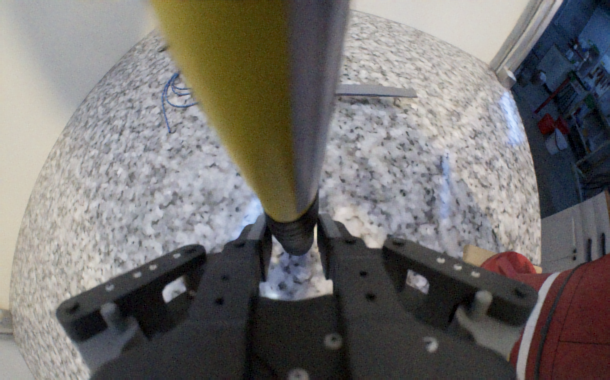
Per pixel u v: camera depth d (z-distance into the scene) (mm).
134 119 284
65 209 217
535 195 235
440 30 384
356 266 51
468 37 356
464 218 223
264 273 87
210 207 228
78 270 182
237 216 224
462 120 288
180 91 304
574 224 636
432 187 239
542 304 85
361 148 259
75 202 223
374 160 253
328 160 252
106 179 240
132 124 280
